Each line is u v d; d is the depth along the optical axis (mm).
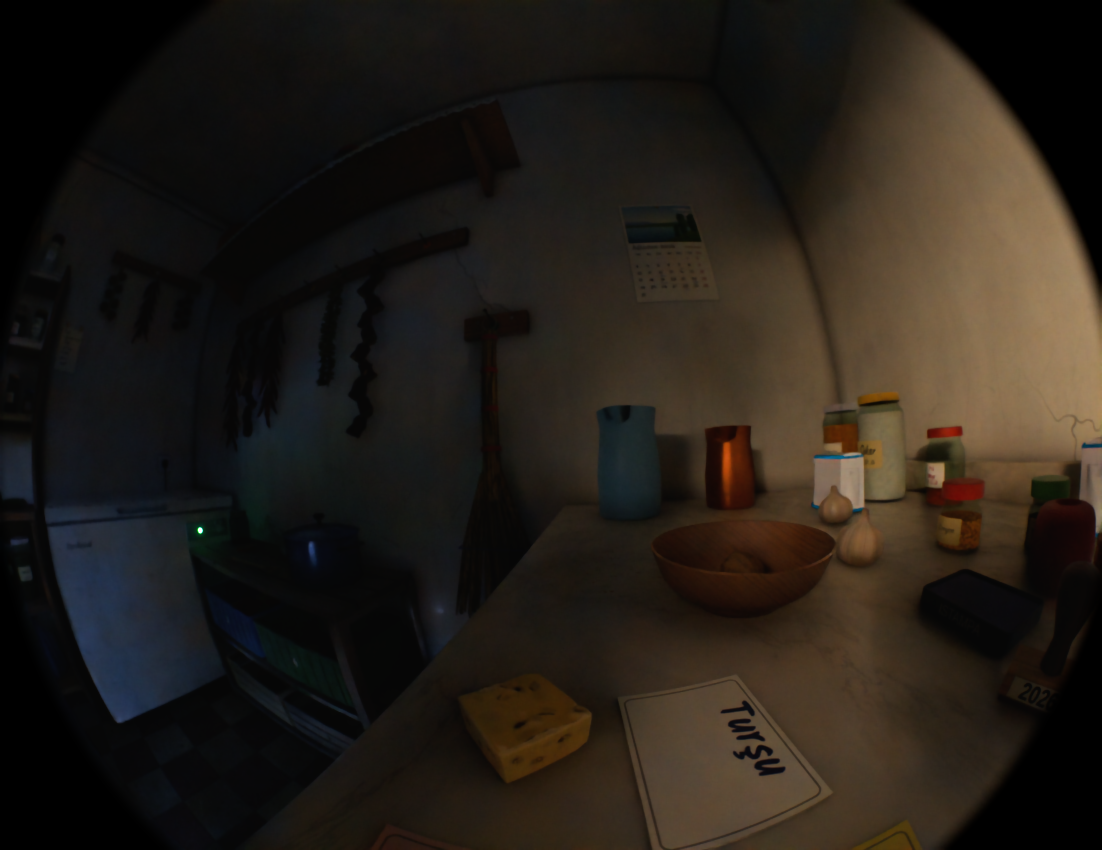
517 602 237
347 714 498
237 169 735
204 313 1089
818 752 53
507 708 95
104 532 296
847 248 490
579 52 658
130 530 420
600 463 567
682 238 739
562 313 784
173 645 463
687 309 736
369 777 61
